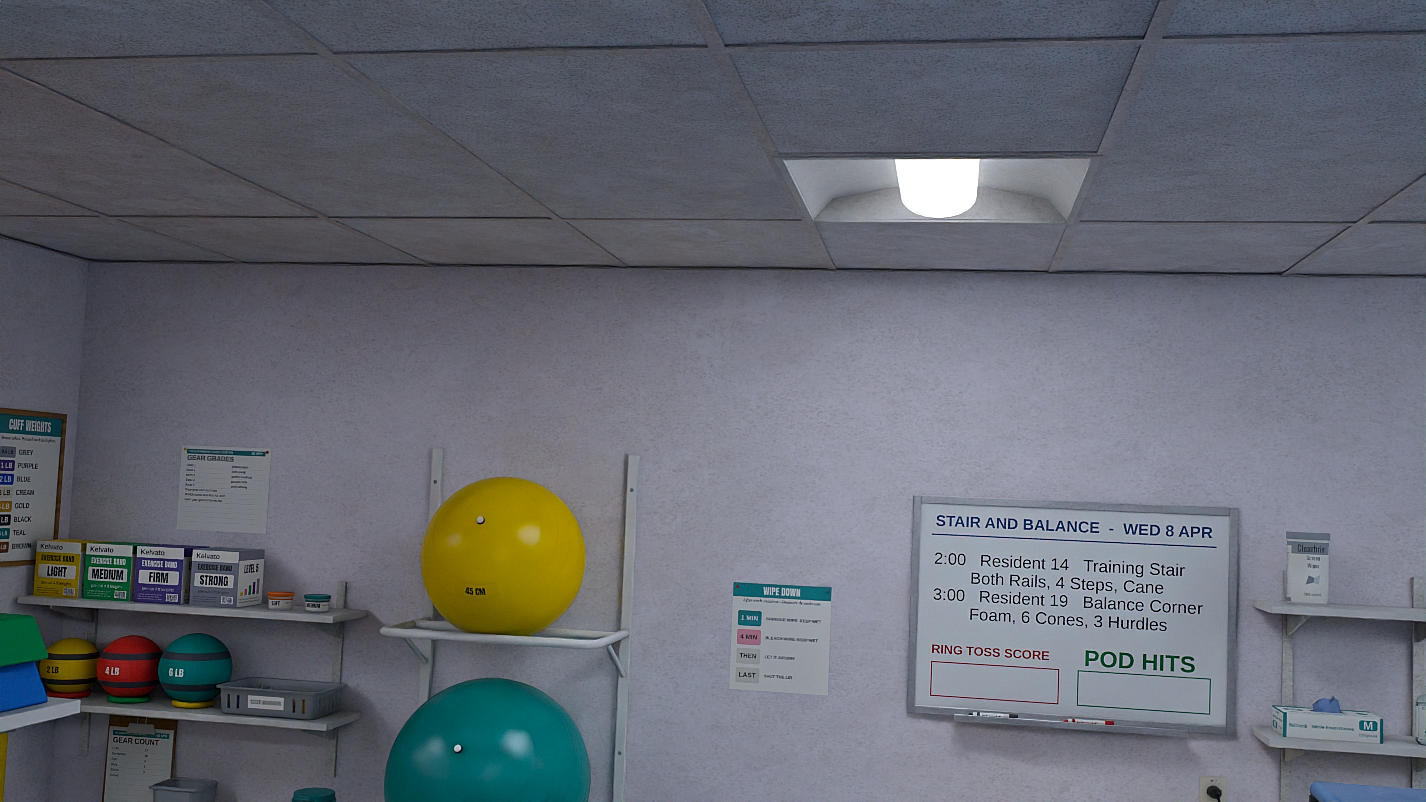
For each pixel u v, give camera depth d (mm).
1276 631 3543
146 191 3152
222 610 3823
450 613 3544
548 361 3953
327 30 1956
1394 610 3344
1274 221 2956
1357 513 3528
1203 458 3606
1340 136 2279
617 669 3851
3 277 3873
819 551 3772
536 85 2181
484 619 3508
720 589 3814
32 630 1872
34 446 4016
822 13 1804
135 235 3757
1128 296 3671
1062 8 1749
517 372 3968
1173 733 3497
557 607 3578
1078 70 1992
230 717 3796
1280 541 3557
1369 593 3509
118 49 2085
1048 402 3689
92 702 3927
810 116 2292
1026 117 2244
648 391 3893
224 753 4048
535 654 3897
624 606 3835
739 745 3774
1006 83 2067
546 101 2269
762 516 3808
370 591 4001
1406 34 1777
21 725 1789
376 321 4059
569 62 2055
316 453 4064
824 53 1963
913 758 3686
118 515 4167
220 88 2279
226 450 4115
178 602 3903
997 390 3716
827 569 3765
